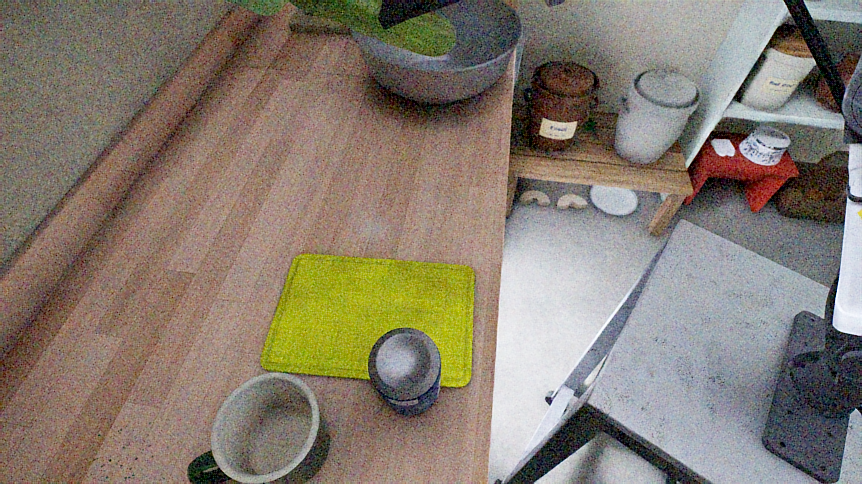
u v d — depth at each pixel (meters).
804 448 0.443
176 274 0.556
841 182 1.806
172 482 0.415
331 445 0.437
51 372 0.478
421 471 0.423
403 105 0.769
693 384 0.493
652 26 1.477
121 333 0.507
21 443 0.434
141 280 0.551
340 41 0.897
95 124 0.593
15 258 0.497
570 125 1.469
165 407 0.457
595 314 1.505
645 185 1.515
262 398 0.410
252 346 0.499
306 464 0.377
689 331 0.532
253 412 0.414
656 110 1.375
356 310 0.523
